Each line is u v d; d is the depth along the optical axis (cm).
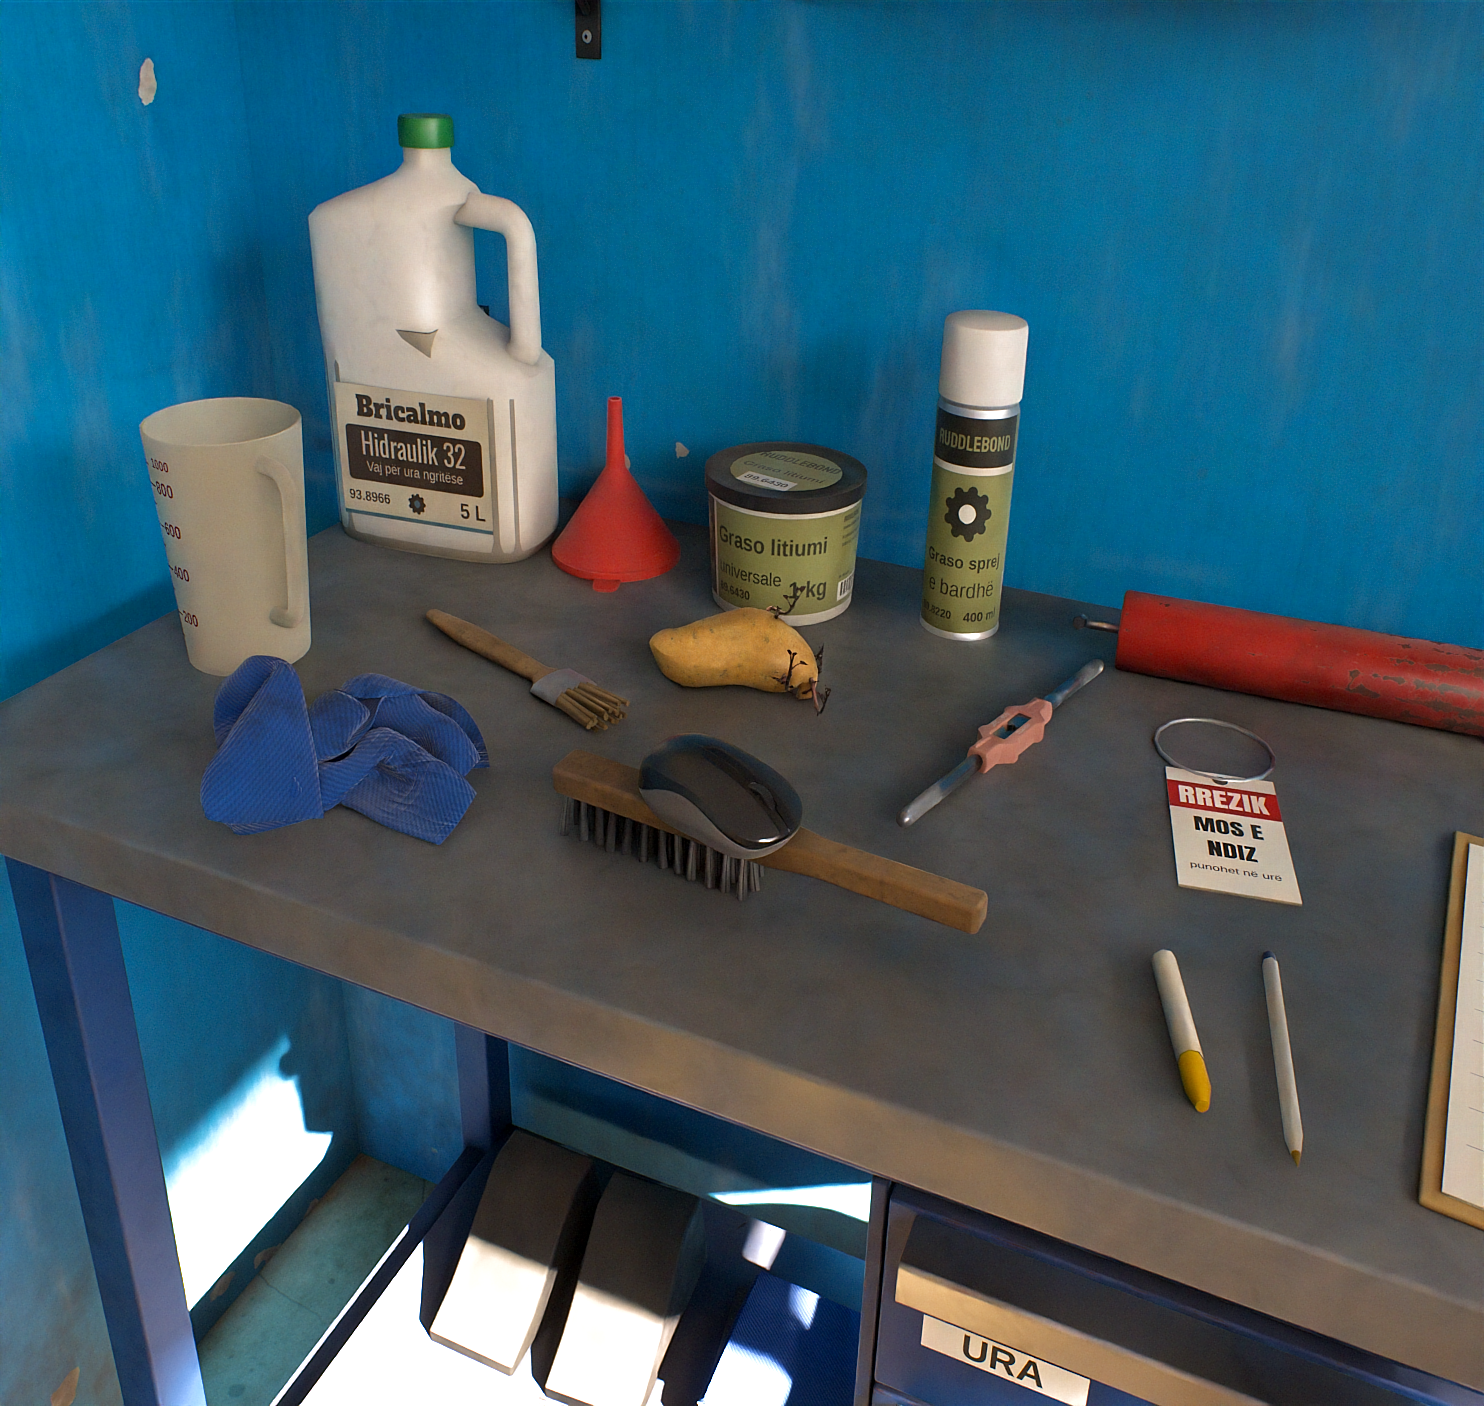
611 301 121.4
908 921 74.4
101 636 124.3
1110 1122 61.9
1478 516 99.3
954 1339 71.4
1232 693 99.4
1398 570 102.8
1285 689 96.3
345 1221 170.3
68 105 111.6
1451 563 101.2
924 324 110.8
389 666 98.4
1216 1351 63.2
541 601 109.1
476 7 116.7
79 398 117.6
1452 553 100.9
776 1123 65.6
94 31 112.8
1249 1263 57.6
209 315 130.1
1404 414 98.9
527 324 110.0
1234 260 99.8
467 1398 128.8
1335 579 104.9
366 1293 140.4
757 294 115.6
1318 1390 61.6
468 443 110.6
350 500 116.1
